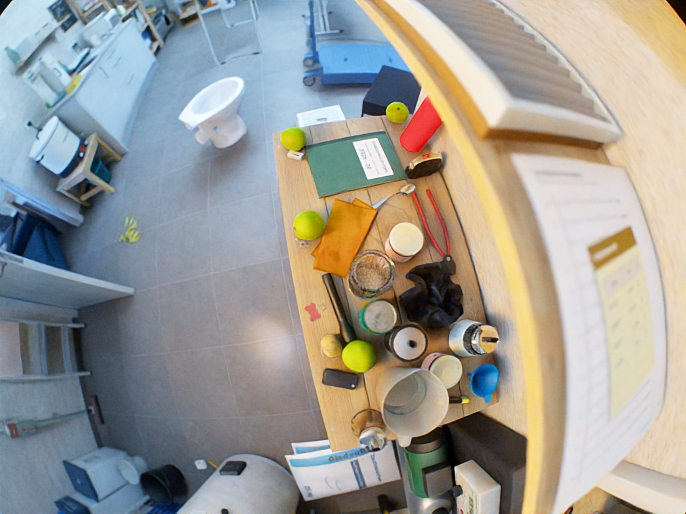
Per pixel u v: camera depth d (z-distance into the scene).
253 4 2.401
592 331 0.117
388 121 0.692
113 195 1.639
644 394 0.099
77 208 1.524
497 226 0.163
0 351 0.513
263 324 1.429
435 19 0.147
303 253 0.605
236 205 1.586
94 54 1.004
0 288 0.562
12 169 0.675
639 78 0.077
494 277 0.527
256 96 1.814
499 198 0.158
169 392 1.324
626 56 0.076
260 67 1.917
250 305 1.452
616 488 0.103
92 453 0.977
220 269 1.497
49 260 1.190
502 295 0.504
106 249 1.533
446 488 0.508
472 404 0.525
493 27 0.157
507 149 0.168
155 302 1.450
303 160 0.660
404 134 0.617
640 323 0.114
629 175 0.152
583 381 0.110
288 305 1.453
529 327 0.142
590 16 0.084
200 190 1.617
